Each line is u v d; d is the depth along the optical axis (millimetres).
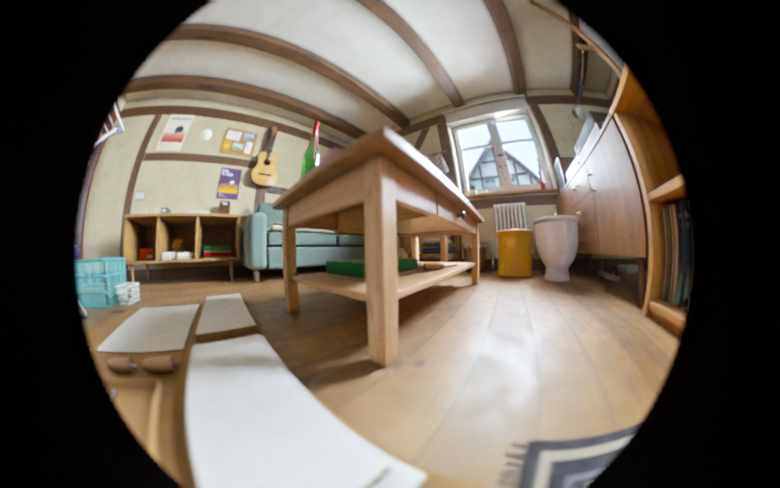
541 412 111
